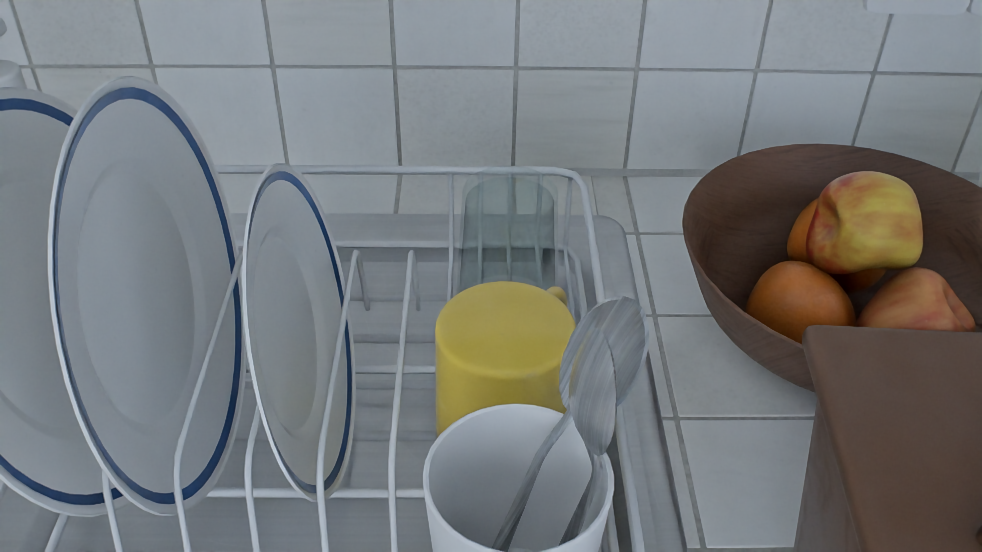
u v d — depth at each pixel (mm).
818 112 783
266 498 548
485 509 472
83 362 416
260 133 790
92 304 444
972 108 781
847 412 396
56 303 388
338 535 529
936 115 786
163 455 488
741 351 647
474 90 766
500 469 457
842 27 733
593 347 353
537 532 484
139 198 507
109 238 468
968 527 351
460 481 447
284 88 762
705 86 766
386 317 674
